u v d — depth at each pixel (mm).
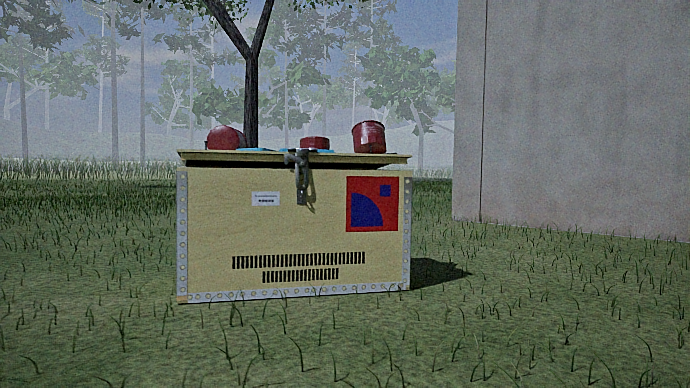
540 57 2657
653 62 2322
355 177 1229
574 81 2549
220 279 1149
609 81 2444
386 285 1268
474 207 2926
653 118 2328
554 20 2605
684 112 2250
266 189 1168
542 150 2664
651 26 2323
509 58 2768
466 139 2947
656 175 2327
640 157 2367
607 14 2442
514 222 2776
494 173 2844
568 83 2569
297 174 1178
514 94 2755
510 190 2786
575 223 2566
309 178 1196
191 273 1130
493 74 2831
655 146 2326
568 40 2563
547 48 2632
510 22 2759
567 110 2576
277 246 1183
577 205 2557
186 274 1126
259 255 1172
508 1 2763
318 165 1434
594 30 2482
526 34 2703
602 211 2481
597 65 2477
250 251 1165
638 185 2376
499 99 2812
